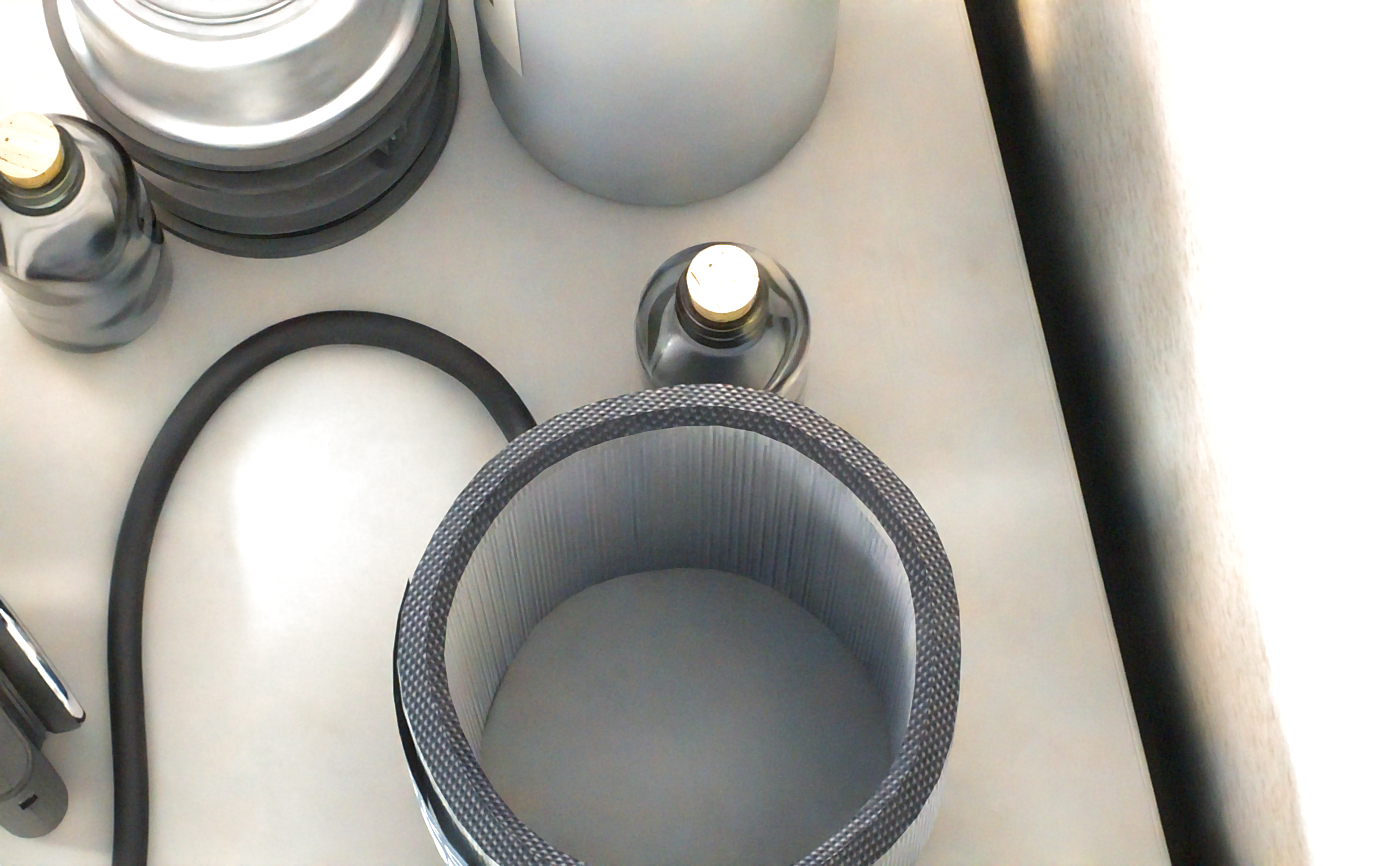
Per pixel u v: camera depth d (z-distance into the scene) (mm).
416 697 800
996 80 1058
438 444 951
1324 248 708
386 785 930
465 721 877
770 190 967
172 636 939
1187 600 924
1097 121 915
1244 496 829
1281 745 844
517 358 956
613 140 920
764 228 965
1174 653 957
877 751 933
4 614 891
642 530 900
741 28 858
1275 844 874
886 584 846
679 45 857
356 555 944
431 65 919
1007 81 1039
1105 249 940
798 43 895
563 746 933
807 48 907
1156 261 876
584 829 928
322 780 931
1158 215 863
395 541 945
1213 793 942
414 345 945
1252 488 819
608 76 879
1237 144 765
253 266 962
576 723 934
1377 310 677
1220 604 882
